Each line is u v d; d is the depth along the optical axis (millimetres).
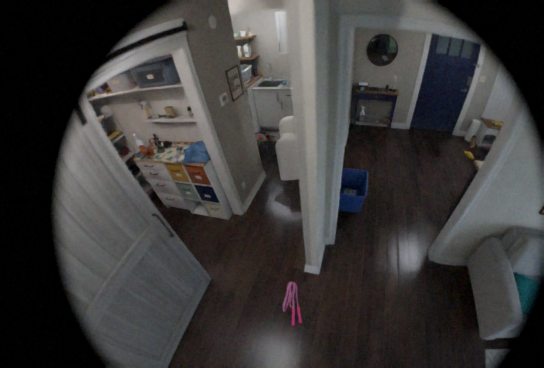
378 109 4322
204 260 2573
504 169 1410
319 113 1199
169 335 1818
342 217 2906
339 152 1674
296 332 1988
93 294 1116
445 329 1890
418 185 3248
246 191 3066
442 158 3693
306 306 2149
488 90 3437
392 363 1750
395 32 3261
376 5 964
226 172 2488
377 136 4279
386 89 3810
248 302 2206
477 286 1891
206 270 2480
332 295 2209
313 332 1980
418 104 4035
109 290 1215
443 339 1833
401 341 1865
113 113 2570
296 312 2115
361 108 4241
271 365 1806
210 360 1841
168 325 1799
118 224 1266
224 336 1986
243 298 2237
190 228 2928
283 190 3342
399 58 3546
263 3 2656
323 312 2100
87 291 1074
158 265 1639
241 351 1892
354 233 2718
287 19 815
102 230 1161
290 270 2426
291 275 2385
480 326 1700
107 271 1212
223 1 1831
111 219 1214
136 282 1442
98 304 1135
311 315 2087
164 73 1722
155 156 2492
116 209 1240
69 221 952
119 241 1284
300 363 1807
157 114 2366
